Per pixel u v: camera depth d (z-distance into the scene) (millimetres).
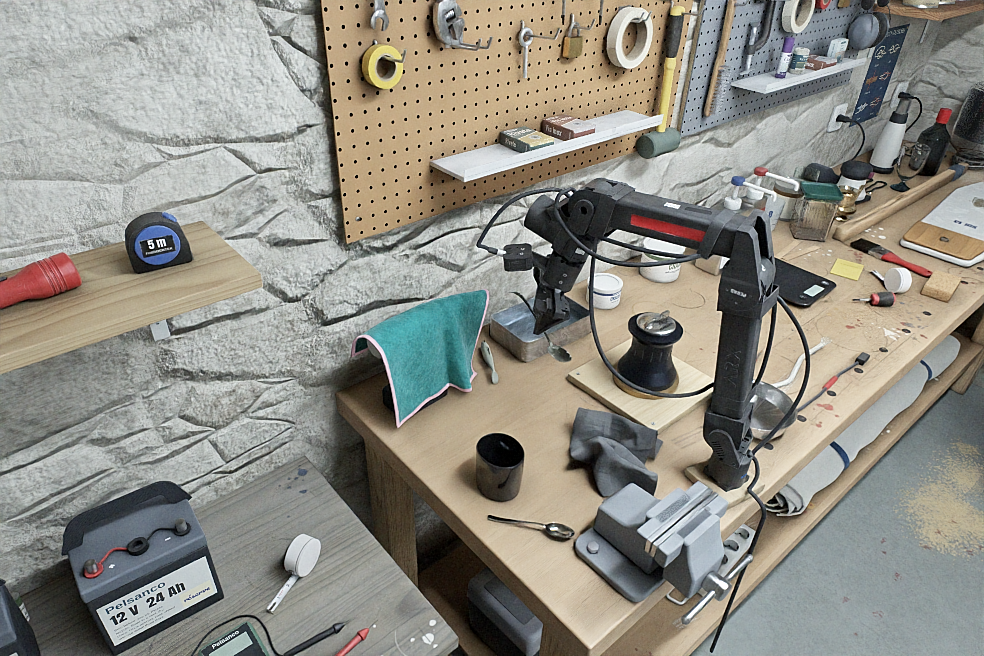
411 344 1165
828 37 1920
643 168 1655
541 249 1535
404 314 1175
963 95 2512
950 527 2195
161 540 967
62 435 991
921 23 2366
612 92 1415
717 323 1544
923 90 2605
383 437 1208
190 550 973
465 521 1055
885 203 2049
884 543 2137
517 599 1467
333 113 1017
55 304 783
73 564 931
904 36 2312
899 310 1609
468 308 1255
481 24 1120
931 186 2196
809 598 1966
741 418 1026
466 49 1063
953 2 2071
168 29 843
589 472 1148
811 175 2222
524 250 1086
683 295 1645
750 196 1724
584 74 1335
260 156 997
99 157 857
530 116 1290
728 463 1056
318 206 1101
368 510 1552
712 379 1341
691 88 1594
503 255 1081
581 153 1438
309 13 949
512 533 1038
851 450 2012
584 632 904
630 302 1612
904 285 1638
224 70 909
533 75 1247
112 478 1078
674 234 943
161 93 871
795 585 2001
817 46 1902
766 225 913
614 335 1494
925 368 2371
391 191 1154
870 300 1620
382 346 1122
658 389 1282
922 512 2246
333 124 1028
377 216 1158
